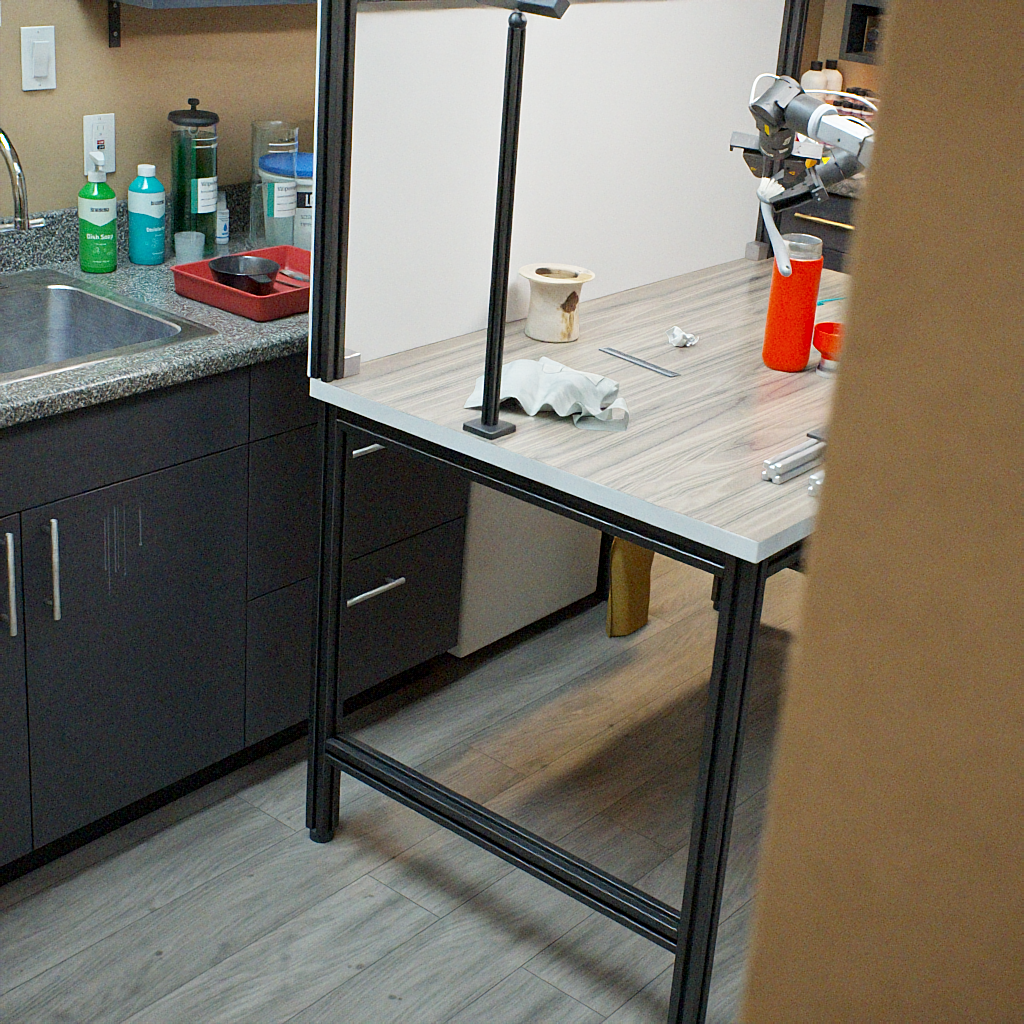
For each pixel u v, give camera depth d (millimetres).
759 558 2216
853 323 351
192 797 3082
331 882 2874
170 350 2687
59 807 2740
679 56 3275
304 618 3099
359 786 3163
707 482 2392
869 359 350
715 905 2450
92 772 2777
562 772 3270
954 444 342
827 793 384
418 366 2782
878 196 340
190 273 3010
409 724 3394
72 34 3025
